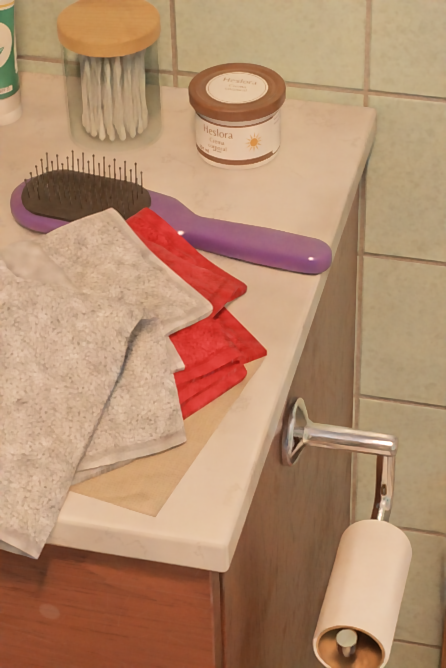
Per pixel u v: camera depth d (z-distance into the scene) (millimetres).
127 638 1046
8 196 1234
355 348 1469
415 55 1287
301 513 1289
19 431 986
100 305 1004
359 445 1160
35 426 988
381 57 1295
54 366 1003
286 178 1244
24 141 1292
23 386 999
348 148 1273
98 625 1045
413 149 1336
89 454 995
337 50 1300
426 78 1296
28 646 1073
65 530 978
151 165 1261
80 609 1040
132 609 1028
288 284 1143
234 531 970
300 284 1142
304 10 1286
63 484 974
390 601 1124
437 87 1299
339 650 1084
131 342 1028
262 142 1244
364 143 1281
